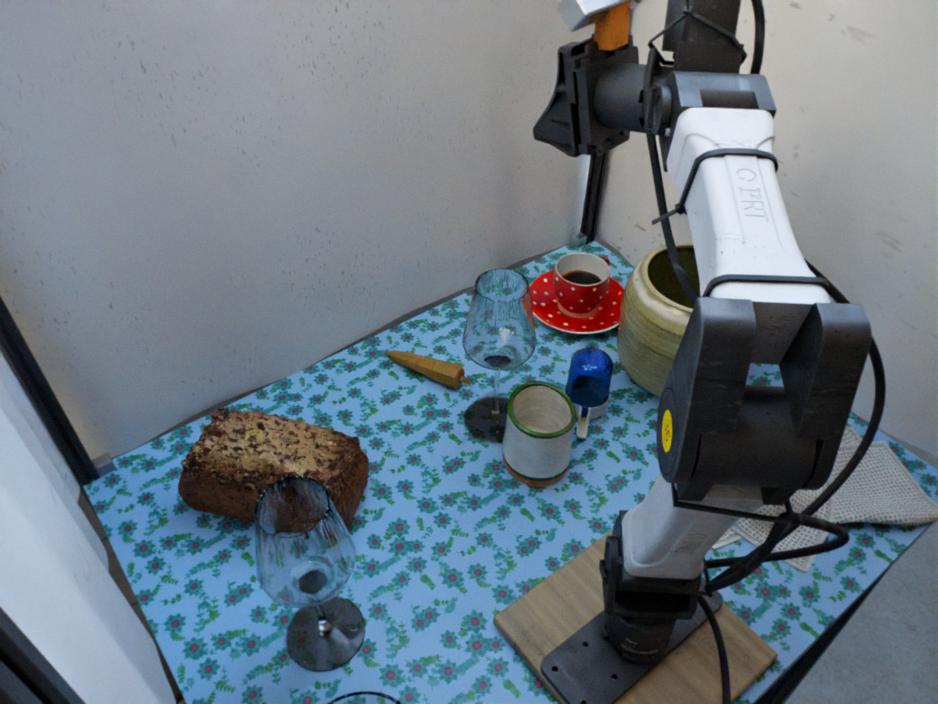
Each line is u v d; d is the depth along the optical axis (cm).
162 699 63.9
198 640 74.9
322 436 80.7
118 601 63.2
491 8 89.1
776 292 40.9
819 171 88.9
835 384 40.2
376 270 102.6
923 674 161.8
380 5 80.7
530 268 120.7
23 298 73.3
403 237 102.7
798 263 42.3
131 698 41.3
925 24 73.7
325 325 101.5
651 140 62.4
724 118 50.6
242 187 81.5
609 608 67.5
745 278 41.2
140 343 85.2
